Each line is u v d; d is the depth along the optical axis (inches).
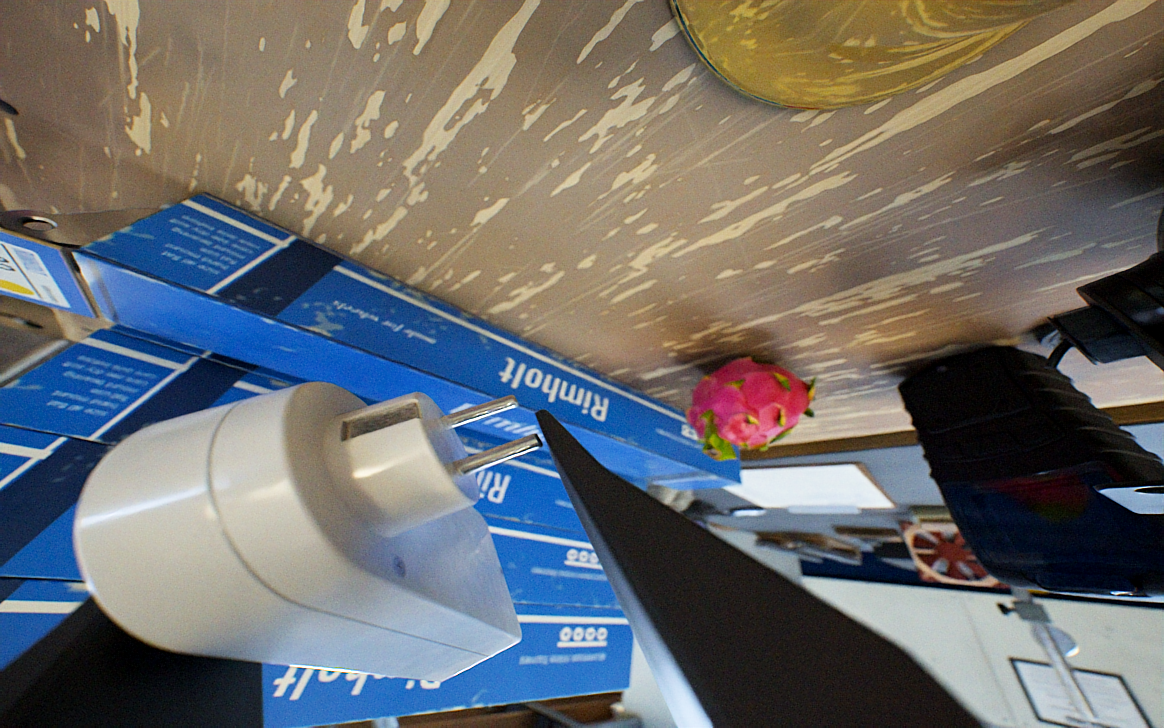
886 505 24.76
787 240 7.61
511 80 5.60
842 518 31.04
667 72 5.31
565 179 6.94
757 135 5.91
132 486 2.15
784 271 8.35
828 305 9.17
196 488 2.16
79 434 7.91
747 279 8.69
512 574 12.75
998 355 9.24
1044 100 5.13
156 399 8.89
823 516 31.16
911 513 25.27
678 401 15.01
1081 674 58.85
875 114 5.49
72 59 6.00
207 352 9.88
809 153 6.07
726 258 8.20
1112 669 57.53
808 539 40.59
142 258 6.89
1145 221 6.47
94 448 7.96
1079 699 25.65
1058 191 6.18
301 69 5.78
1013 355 9.03
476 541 5.24
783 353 11.21
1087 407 7.96
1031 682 61.22
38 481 7.33
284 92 6.10
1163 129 5.27
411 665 3.75
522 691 11.44
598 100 5.72
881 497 23.06
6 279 7.19
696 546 2.03
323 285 8.73
